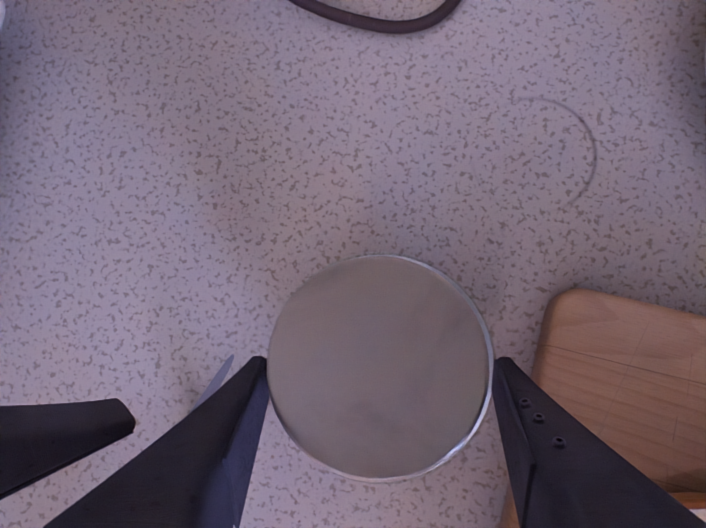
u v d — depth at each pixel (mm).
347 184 280
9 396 278
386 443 149
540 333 257
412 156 280
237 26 299
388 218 276
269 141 287
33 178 295
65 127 298
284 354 154
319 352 154
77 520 109
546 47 283
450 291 153
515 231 270
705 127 270
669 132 271
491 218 272
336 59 291
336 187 281
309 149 285
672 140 270
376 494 257
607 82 277
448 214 274
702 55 275
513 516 232
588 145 273
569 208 269
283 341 155
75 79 302
